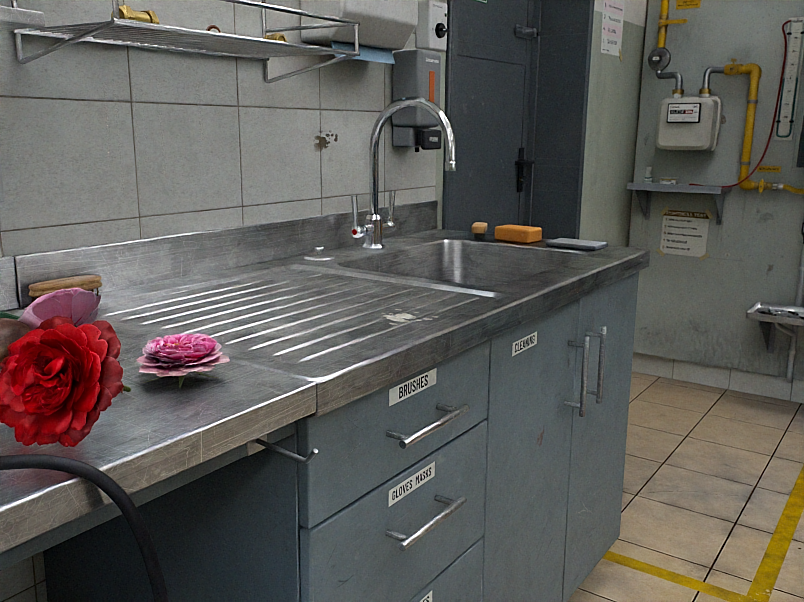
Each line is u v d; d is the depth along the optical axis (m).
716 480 2.626
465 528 1.283
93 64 1.277
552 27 2.996
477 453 1.284
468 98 2.710
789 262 3.274
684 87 3.388
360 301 1.311
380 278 1.495
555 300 1.420
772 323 3.350
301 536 0.945
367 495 1.032
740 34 3.231
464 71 2.664
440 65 1.959
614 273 1.670
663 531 2.291
